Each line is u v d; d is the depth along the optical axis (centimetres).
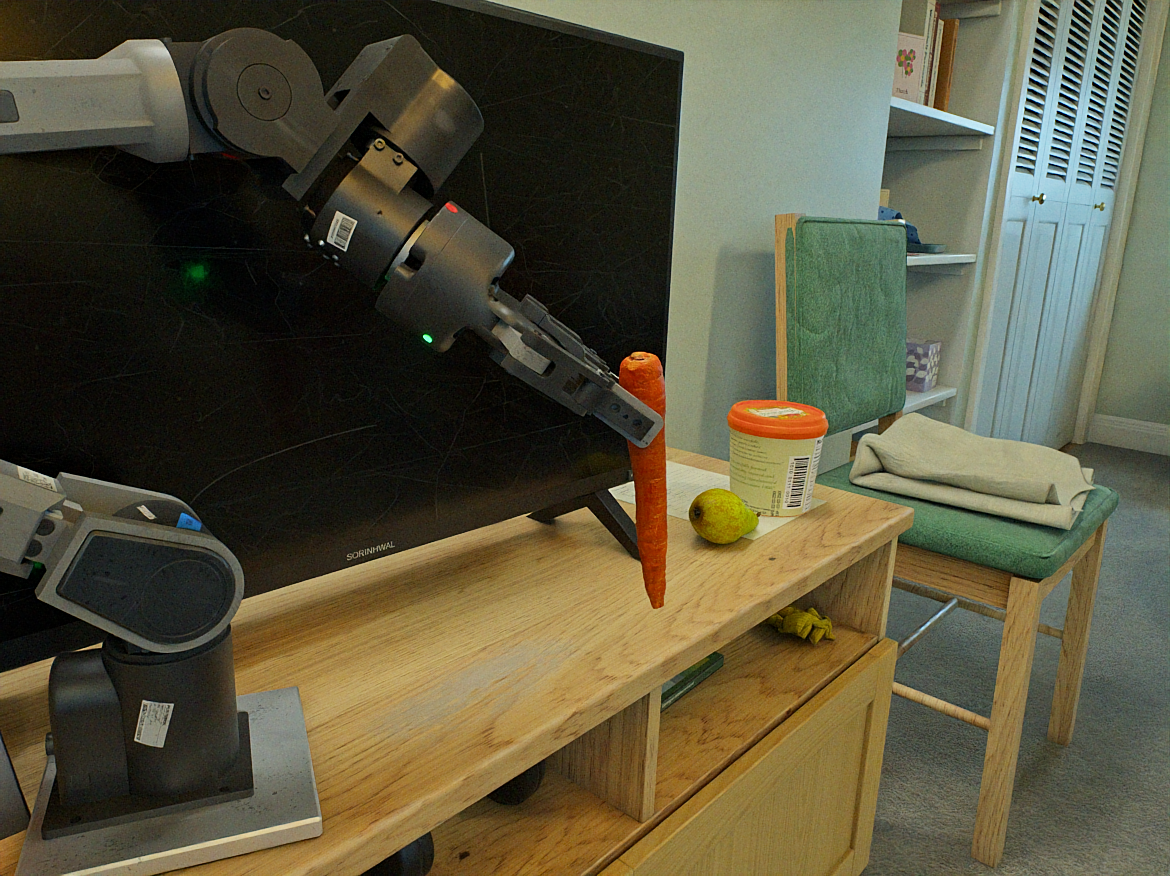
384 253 46.5
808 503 99.6
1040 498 121.8
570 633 69.5
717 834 77.8
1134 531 266.4
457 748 54.2
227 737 48.2
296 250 59.0
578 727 59.6
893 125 208.5
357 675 62.1
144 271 52.2
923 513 125.9
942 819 134.2
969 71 222.8
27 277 47.8
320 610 71.7
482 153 68.8
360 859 46.6
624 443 89.0
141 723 45.1
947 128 210.3
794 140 147.1
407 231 46.5
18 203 46.8
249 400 58.6
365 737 55.0
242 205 55.7
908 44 192.3
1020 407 299.3
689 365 136.0
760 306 149.0
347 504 65.9
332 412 63.4
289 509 62.4
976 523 122.5
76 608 40.5
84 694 44.5
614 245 82.1
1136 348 361.0
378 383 65.8
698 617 73.1
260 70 40.9
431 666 63.7
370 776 51.3
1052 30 251.8
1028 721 161.7
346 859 45.9
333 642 66.6
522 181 72.3
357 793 49.8
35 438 49.6
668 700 88.6
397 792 50.0
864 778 106.0
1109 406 370.9
